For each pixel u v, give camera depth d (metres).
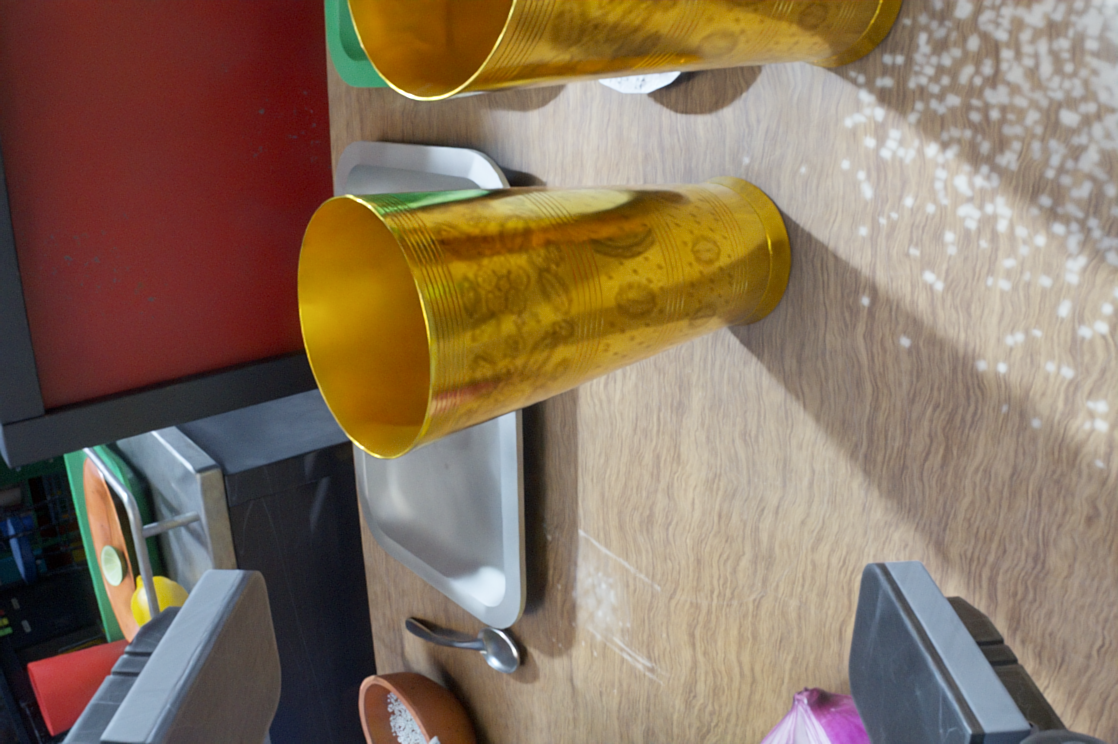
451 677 0.616
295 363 0.668
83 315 0.568
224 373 0.633
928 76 0.276
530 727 0.552
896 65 0.284
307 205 0.655
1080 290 0.255
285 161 0.635
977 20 0.259
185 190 0.593
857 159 0.304
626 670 0.466
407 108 0.502
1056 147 0.251
